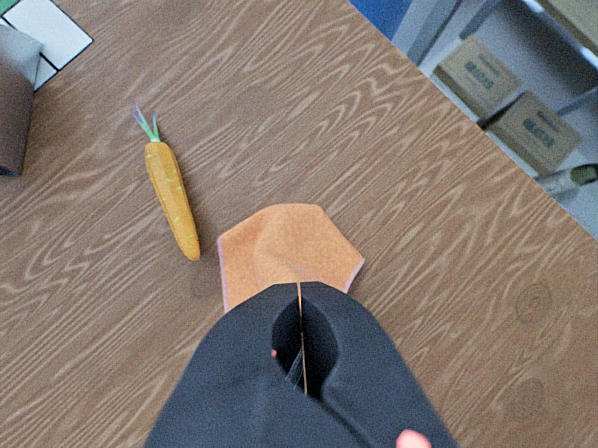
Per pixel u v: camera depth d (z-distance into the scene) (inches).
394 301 10.11
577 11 35.59
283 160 10.61
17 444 9.27
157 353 9.70
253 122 10.75
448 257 10.34
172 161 9.61
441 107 11.01
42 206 10.18
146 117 10.67
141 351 9.70
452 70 27.88
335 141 10.74
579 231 10.58
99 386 9.53
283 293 4.32
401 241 10.37
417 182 10.64
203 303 9.93
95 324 9.76
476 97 27.61
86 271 9.96
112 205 10.25
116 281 9.94
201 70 10.94
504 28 42.99
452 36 42.61
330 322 3.09
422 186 10.63
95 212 10.21
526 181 10.75
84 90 10.73
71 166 10.38
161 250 10.11
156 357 9.69
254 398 2.07
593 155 40.97
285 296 4.13
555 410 9.82
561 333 10.13
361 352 2.52
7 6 11.03
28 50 10.30
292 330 3.96
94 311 9.81
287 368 3.82
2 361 9.55
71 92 10.70
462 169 10.74
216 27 11.17
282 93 10.91
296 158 10.63
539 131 27.37
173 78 10.87
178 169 9.95
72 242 10.06
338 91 10.98
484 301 10.19
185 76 10.89
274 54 11.09
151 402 9.52
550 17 43.41
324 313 3.34
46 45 10.88
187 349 9.74
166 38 11.06
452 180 10.68
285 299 3.97
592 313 10.24
